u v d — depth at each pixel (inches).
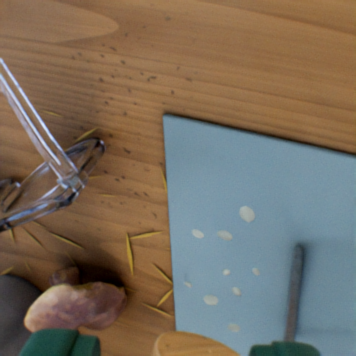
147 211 13.35
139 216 13.53
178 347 3.88
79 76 11.97
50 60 12.02
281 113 10.73
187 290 14.13
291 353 3.92
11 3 11.58
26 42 11.99
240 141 11.25
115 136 12.49
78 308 14.07
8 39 12.12
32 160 13.84
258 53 10.25
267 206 11.86
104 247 14.58
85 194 13.80
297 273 11.48
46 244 15.40
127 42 11.11
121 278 15.00
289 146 10.90
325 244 11.83
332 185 11.01
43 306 13.90
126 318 15.89
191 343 3.98
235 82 10.74
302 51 9.91
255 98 10.76
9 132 13.62
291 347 4.03
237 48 10.34
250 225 12.29
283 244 12.24
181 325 14.97
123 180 13.10
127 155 12.66
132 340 16.37
